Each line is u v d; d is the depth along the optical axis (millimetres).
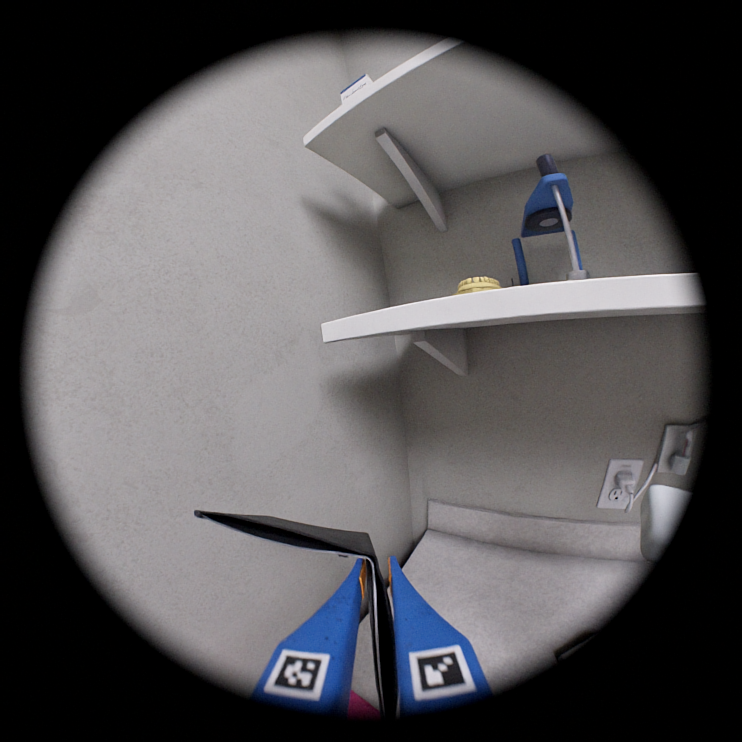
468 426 427
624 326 226
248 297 232
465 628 233
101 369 115
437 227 361
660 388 196
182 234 163
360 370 393
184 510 161
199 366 189
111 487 111
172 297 164
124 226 117
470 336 395
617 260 211
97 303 109
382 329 202
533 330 324
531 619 208
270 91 204
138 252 132
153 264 145
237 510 207
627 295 85
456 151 237
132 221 121
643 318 203
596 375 268
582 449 293
